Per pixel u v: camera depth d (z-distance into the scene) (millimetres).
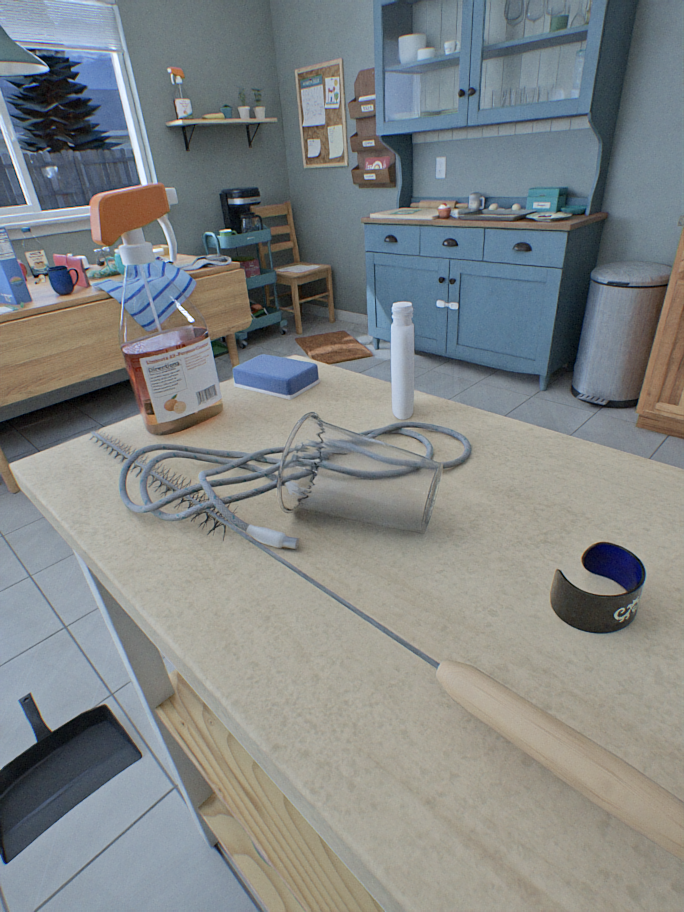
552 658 321
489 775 264
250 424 637
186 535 453
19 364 1988
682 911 213
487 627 345
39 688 1363
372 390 703
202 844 1023
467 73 2440
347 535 439
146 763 1171
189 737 734
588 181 2554
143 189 521
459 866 232
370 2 2963
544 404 2622
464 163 2960
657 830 213
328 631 351
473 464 523
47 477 558
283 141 3856
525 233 2450
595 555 370
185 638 354
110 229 511
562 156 2590
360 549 422
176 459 573
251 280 3571
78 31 2780
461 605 363
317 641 345
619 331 2349
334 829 250
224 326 2595
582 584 373
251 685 319
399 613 361
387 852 238
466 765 269
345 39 3169
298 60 3477
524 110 2332
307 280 3839
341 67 3249
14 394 2009
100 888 972
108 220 507
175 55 3138
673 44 2131
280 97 3718
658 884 221
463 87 2479
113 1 2830
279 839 616
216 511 482
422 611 361
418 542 425
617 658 318
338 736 287
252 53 3475
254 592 388
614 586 369
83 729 1241
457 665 285
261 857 789
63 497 521
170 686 787
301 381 702
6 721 1286
